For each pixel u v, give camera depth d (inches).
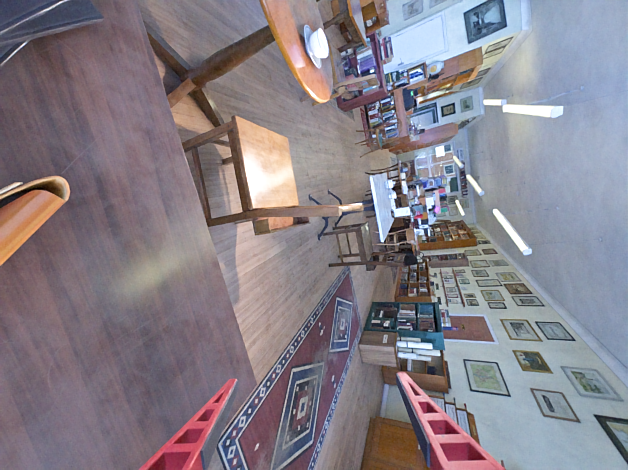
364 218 180.25
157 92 13.51
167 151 13.60
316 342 87.17
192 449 3.61
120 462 9.98
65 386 8.83
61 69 9.87
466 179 486.84
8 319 7.85
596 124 136.63
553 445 116.43
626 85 114.48
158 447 11.31
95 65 10.97
